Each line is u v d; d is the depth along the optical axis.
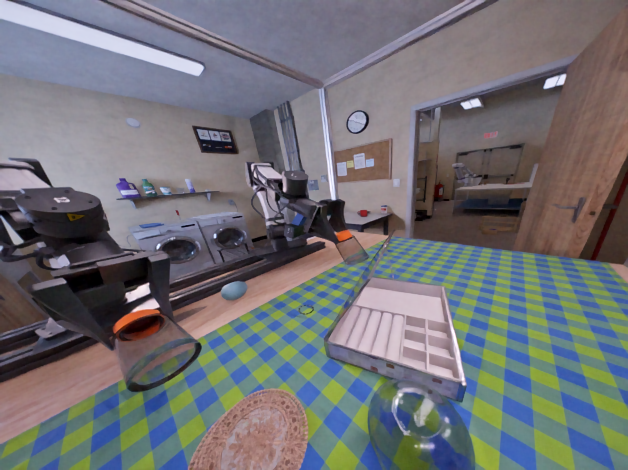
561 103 1.224
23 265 1.778
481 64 1.436
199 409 0.265
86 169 2.106
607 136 0.759
